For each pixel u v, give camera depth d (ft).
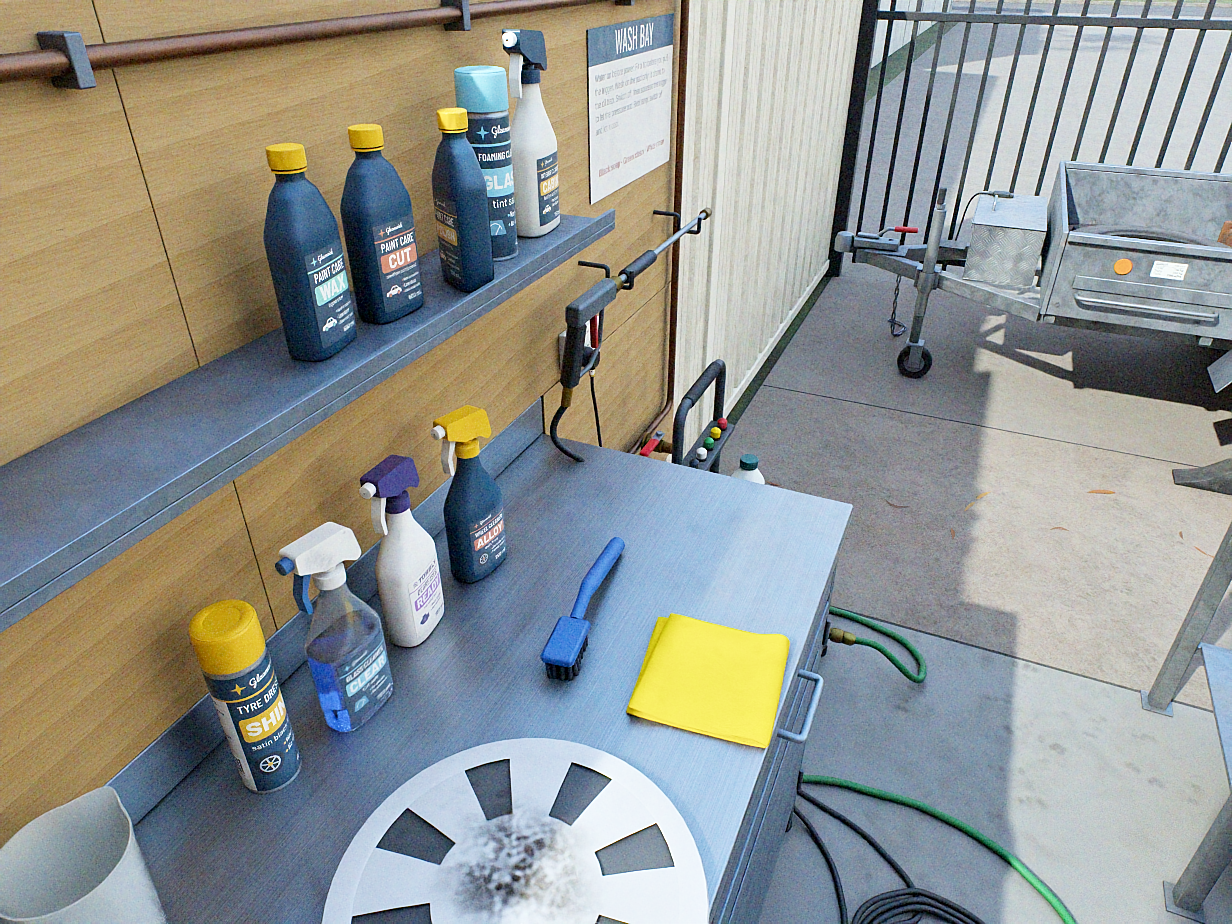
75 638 2.582
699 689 3.464
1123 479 10.120
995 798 6.355
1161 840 6.057
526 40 3.596
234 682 2.781
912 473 10.239
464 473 3.859
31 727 2.510
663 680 3.488
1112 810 6.266
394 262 3.025
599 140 5.149
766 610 3.927
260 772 3.019
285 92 2.873
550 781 3.048
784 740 4.117
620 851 2.828
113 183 2.382
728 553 4.294
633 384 6.672
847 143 14.983
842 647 7.716
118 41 2.308
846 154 15.080
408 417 3.947
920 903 5.601
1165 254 9.429
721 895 3.146
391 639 3.718
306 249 2.631
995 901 5.673
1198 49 12.441
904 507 9.617
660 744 3.272
